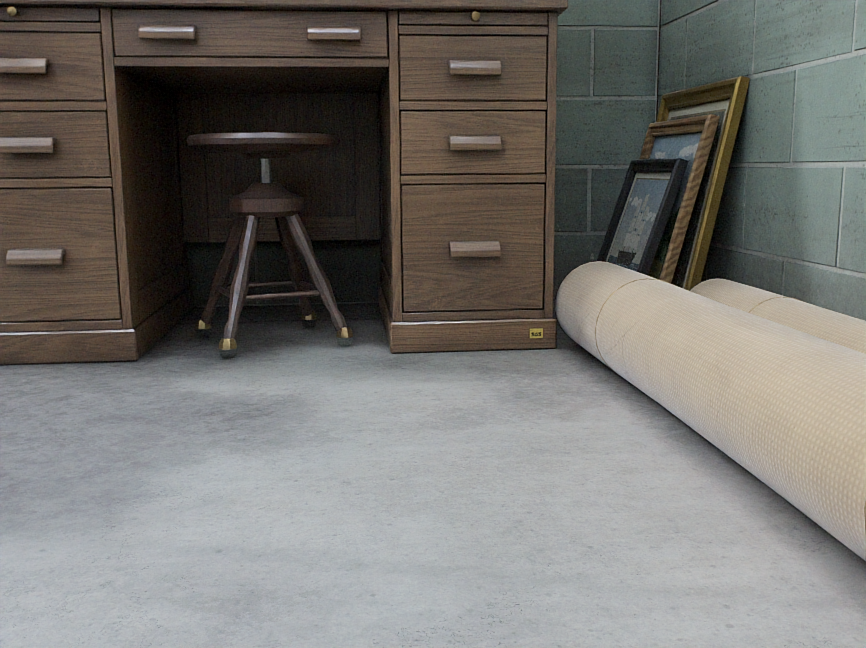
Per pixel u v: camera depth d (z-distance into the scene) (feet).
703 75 7.461
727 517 3.305
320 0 5.711
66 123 5.775
